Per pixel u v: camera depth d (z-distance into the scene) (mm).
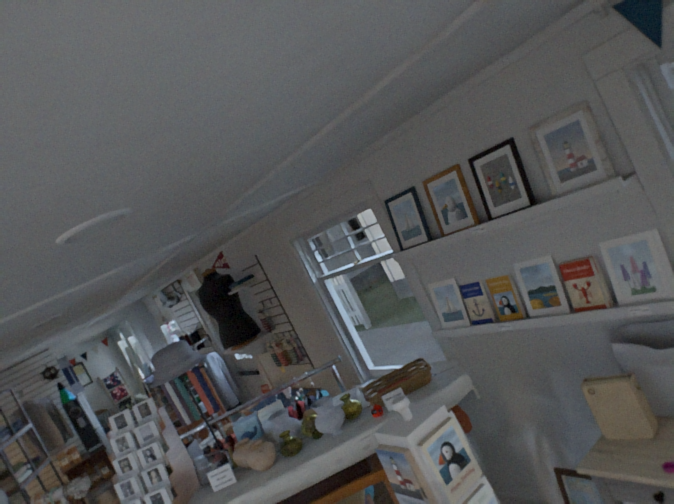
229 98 911
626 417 1921
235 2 597
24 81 540
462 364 2963
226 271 4969
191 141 1052
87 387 10523
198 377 2363
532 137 2063
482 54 1753
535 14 1536
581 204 2033
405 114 2266
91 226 1341
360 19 852
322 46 888
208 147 1163
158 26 565
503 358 2714
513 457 2978
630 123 1780
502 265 2467
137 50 593
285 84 993
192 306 6104
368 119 1897
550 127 1999
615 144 1863
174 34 599
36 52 502
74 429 6937
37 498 2114
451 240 2485
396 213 2827
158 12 539
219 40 671
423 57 1267
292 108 1196
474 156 2311
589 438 2506
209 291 4718
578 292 2150
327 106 1355
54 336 5792
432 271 2843
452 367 2174
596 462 1916
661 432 1900
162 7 533
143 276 3791
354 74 1175
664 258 1875
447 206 2522
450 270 2737
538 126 2031
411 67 1310
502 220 2219
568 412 2537
